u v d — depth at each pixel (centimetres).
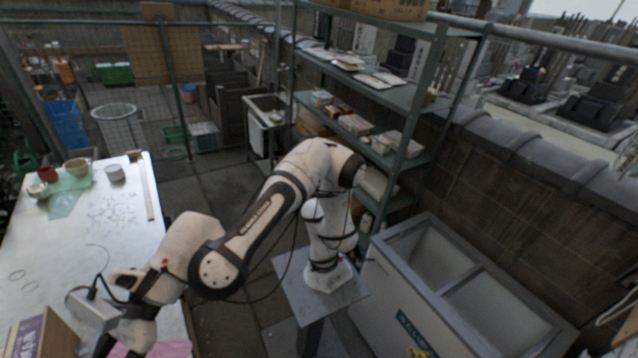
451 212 164.8
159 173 295.4
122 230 126.8
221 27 469.7
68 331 84.4
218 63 415.9
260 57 357.4
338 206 89.3
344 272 119.1
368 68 176.8
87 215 132.0
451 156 155.7
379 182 173.5
